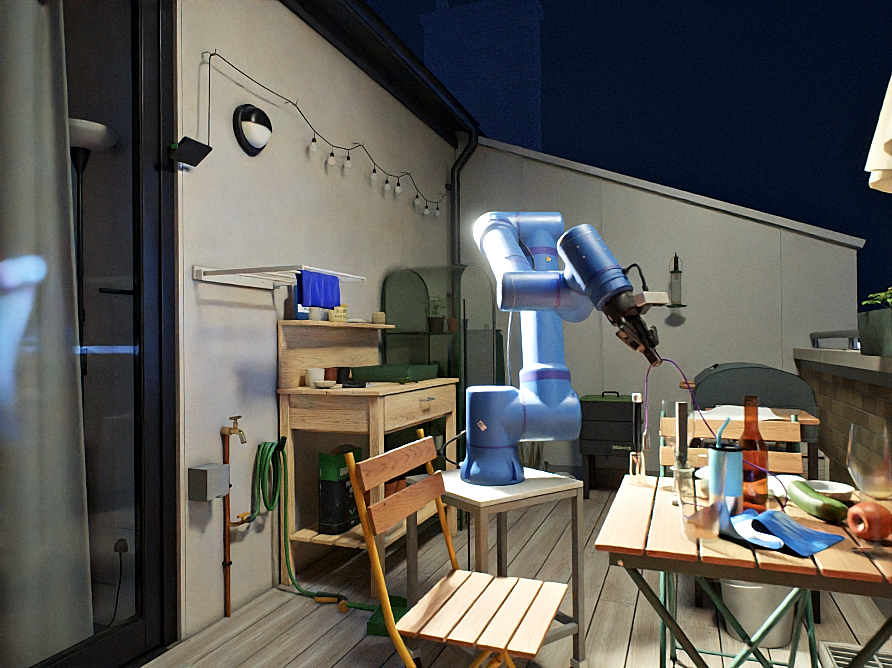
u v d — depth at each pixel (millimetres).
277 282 2670
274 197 2726
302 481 2901
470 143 4640
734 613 2163
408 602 1948
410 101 4056
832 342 3964
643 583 1074
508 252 1680
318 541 2645
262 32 2660
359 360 3365
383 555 2563
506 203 4757
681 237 4296
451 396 3316
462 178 4889
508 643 1228
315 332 2967
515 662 2031
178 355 2205
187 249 2242
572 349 4570
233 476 2456
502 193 4769
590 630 2252
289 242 2826
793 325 4045
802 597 1652
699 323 4253
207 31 2348
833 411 3143
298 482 2871
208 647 2152
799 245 4033
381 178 3697
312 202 3005
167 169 2184
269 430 2675
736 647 2117
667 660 2035
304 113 2950
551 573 2811
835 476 3117
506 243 1757
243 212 2529
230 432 2381
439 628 1281
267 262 2675
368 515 1282
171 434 2188
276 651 2120
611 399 4082
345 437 3272
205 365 2319
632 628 2328
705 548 1015
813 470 2295
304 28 2958
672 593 1808
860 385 2654
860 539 1055
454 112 4285
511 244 1750
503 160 4766
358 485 1298
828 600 2492
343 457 2737
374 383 3027
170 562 2177
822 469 2911
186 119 2244
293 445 2736
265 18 2681
